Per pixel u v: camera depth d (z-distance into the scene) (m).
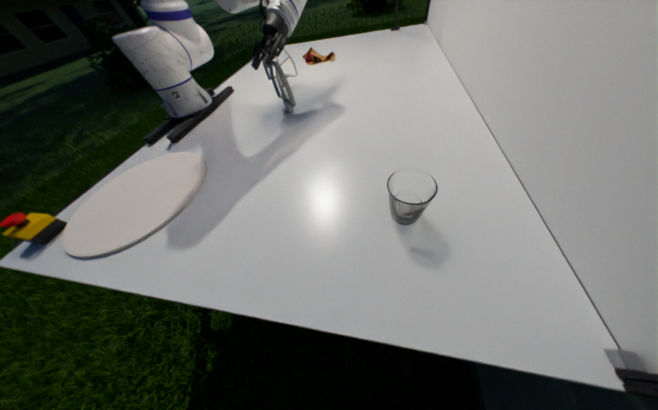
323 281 0.340
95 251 0.454
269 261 0.380
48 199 2.052
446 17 0.921
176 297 0.362
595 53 0.273
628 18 0.237
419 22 4.342
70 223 0.534
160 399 0.858
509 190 0.398
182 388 0.850
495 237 0.342
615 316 0.240
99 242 0.471
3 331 1.153
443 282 0.310
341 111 0.724
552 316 0.263
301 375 0.802
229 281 0.366
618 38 0.247
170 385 0.849
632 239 0.227
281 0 0.580
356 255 0.360
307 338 0.882
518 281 0.295
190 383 0.878
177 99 0.797
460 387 0.743
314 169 0.536
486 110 0.547
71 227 0.523
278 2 0.586
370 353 0.830
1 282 1.380
